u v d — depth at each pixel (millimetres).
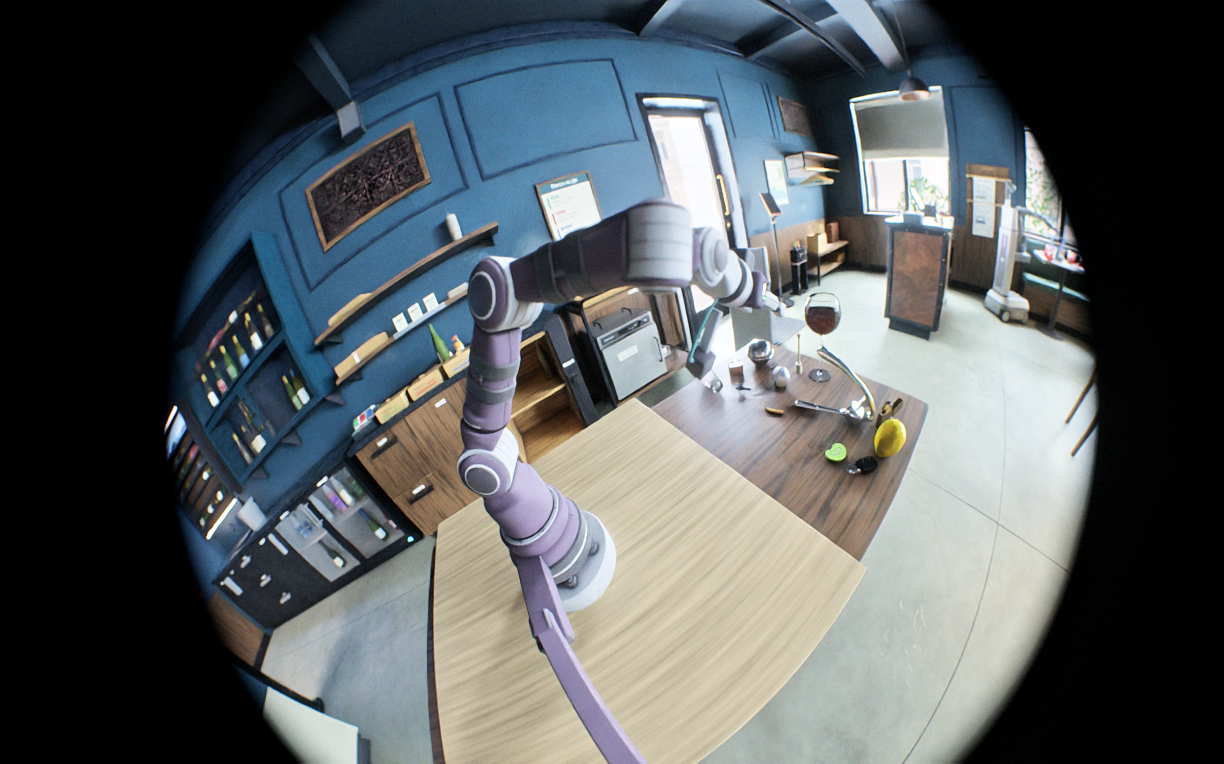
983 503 573
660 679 255
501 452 284
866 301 2407
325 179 793
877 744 274
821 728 409
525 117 1344
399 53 645
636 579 383
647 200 140
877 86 1489
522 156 1460
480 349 222
